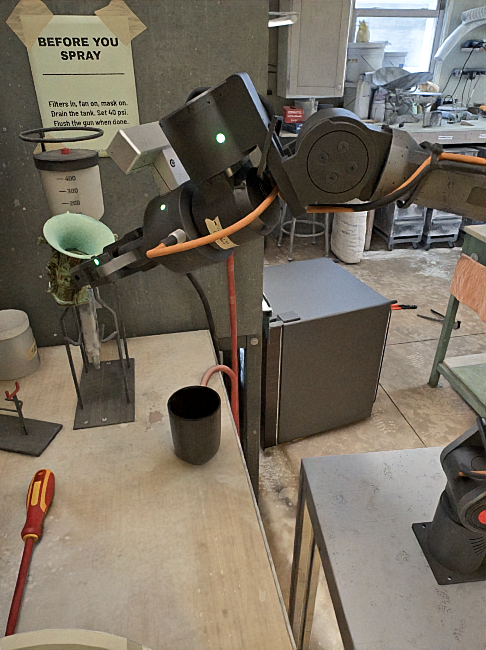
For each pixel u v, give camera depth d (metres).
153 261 0.435
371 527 0.612
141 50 0.762
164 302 0.999
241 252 0.977
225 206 0.360
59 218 0.497
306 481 0.685
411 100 3.484
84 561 0.570
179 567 0.563
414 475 0.686
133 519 0.621
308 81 3.437
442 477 0.683
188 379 0.883
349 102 3.725
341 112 0.338
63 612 0.518
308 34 3.294
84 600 0.530
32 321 0.959
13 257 0.886
